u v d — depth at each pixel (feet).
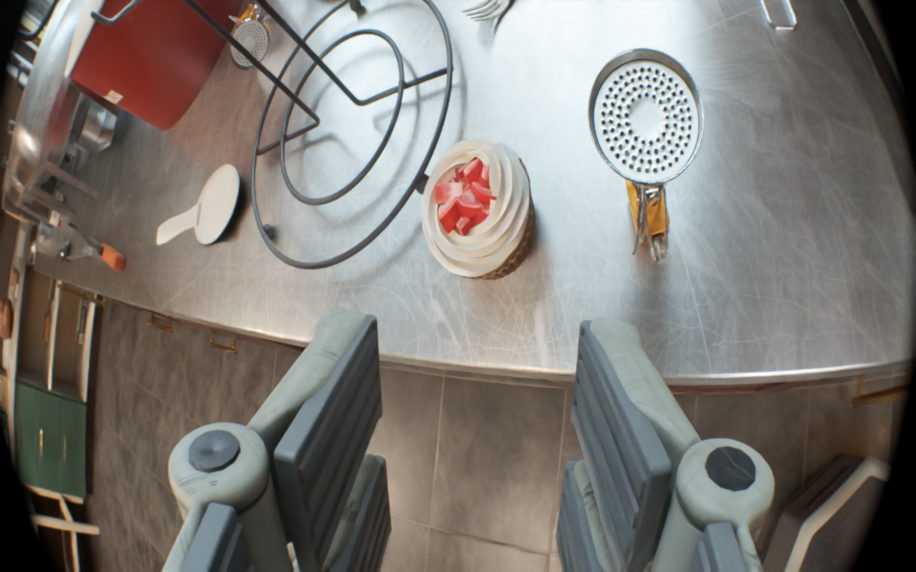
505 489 3.473
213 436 0.172
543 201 0.879
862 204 0.557
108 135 2.152
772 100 0.698
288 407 0.207
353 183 1.037
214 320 1.251
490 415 3.684
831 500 1.653
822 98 0.637
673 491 0.171
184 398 5.601
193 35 1.513
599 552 0.244
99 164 2.422
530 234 0.814
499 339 0.854
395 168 1.058
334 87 1.232
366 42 1.221
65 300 7.782
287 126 1.223
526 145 0.923
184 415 5.529
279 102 1.343
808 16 0.674
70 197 2.894
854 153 0.581
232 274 1.253
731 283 0.680
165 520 5.355
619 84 0.551
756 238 0.672
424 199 0.826
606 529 0.210
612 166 0.516
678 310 0.717
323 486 0.203
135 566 5.646
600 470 0.233
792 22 0.694
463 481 3.640
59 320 7.550
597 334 0.283
